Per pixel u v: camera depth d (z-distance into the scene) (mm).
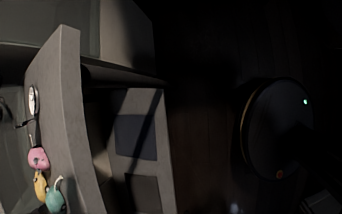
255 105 590
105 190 787
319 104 627
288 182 757
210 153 937
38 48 199
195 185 992
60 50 128
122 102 757
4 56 132
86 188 152
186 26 898
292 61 690
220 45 846
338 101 533
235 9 782
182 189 1027
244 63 811
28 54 194
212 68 879
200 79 910
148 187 757
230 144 889
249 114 606
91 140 740
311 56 621
